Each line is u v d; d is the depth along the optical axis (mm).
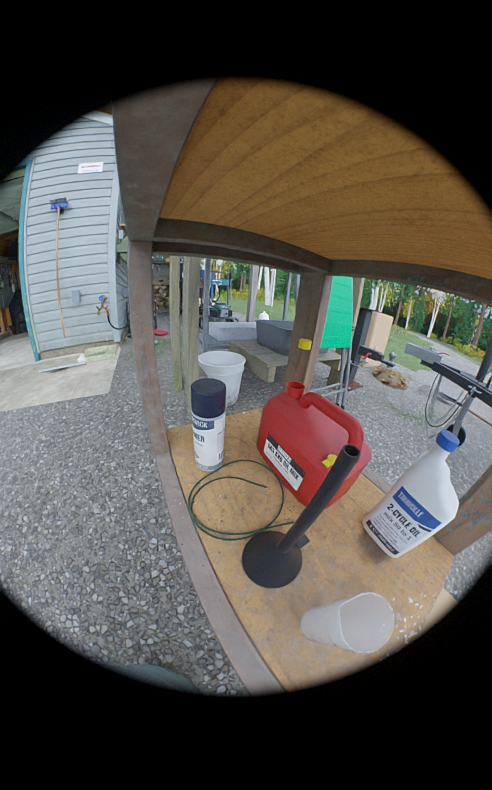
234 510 315
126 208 117
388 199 89
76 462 549
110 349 1738
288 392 397
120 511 435
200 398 309
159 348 1850
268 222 213
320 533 269
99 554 308
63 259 1175
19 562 188
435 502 151
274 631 130
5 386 914
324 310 462
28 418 686
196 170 99
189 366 690
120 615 194
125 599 231
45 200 772
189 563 219
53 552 261
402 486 205
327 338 766
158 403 368
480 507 135
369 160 56
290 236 259
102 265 1399
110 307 1615
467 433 785
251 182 118
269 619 146
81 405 867
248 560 218
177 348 994
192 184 122
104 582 250
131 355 1626
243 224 230
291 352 580
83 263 1293
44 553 247
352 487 357
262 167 93
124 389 1066
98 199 1045
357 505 314
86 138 585
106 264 1416
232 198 152
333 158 67
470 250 86
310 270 443
